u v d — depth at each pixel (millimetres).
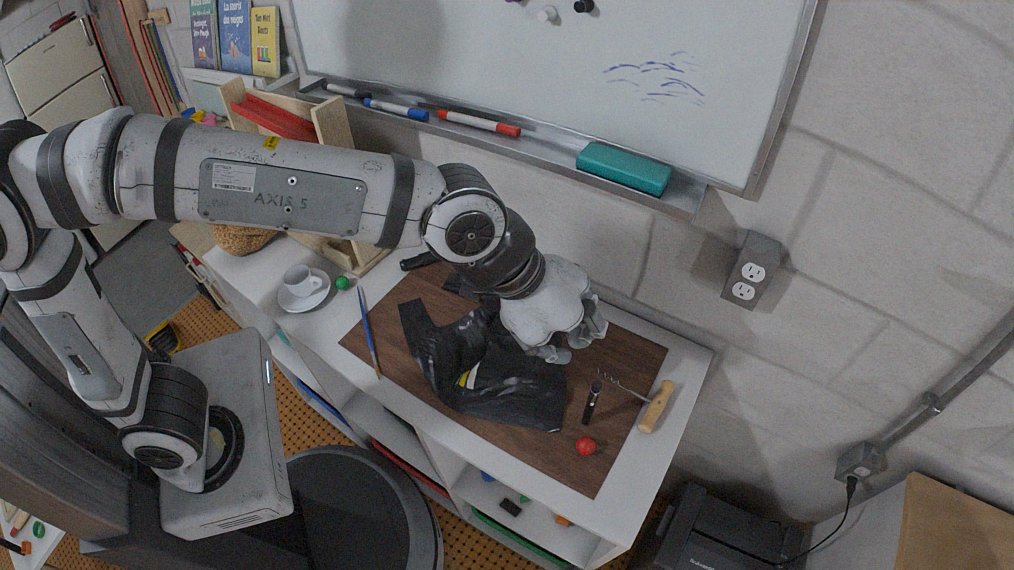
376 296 837
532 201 770
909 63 310
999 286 362
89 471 337
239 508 466
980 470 515
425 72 676
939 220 384
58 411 318
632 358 744
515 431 654
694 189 565
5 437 215
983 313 396
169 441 390
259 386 599
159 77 1291
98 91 1589
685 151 534
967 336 430
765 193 520
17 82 1093
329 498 1022
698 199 550
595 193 683
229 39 875
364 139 911
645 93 511
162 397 405
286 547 813
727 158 506
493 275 382
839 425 687
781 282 589
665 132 533
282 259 906
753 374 740
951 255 395
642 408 681
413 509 1036
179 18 1009
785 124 446
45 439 279
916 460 612
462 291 511
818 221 496
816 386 667
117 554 358
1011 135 266
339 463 1092
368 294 840
